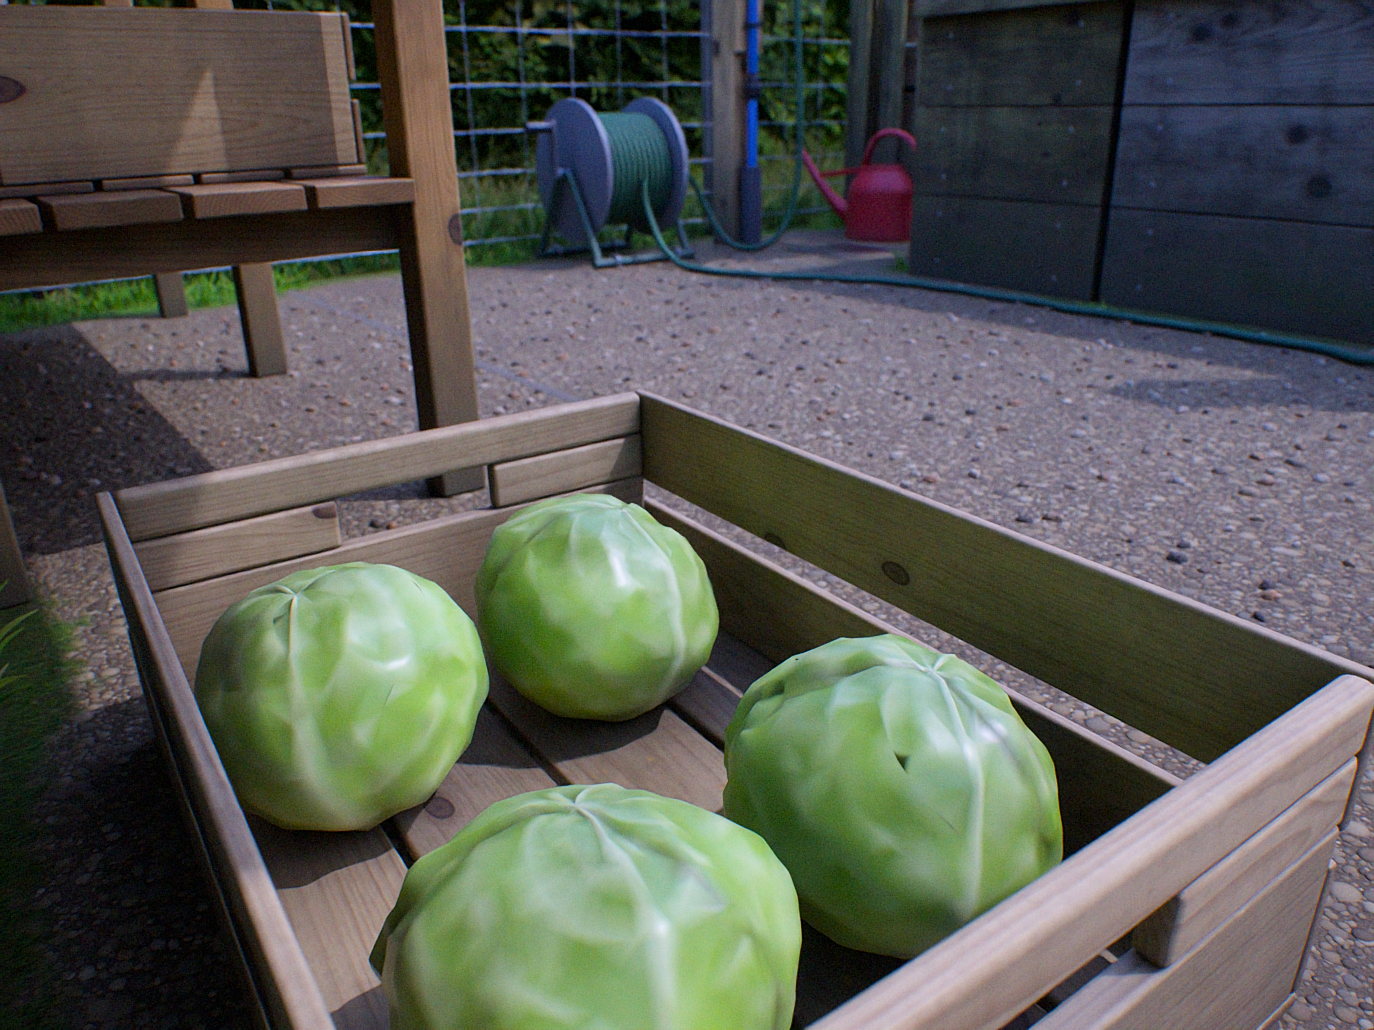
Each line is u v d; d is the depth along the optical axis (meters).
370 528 0.908
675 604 0.552
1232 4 1.584
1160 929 0.300
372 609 0.476
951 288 2.009
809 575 0.801
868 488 0.541
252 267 1.400
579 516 0.564
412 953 0.299
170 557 0.564
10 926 0.458
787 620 0.632
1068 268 1.935
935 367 1.438
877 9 2.923
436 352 0.925
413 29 0.828
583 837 0.319
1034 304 1.867
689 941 0.293
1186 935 0.302
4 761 0.580
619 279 2.256
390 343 1.659
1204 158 1.681
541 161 2.536
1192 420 1.178
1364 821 0.510
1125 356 1.486
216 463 1.090
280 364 1.462
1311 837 0.345
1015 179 1.979
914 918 0.365
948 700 0.389
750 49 2.595
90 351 1.656
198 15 0.809
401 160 0.866
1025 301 1.880
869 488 0.541
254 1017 0.362
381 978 0.337
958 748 0.373
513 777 0.548
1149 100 1.730
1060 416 1.201
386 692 0.453
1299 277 1.607
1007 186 1.997
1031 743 0.420
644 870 0.307
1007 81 1.939
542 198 2.575
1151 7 1.687
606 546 0.547
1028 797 0.374
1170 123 1.712
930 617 0.524
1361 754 0.354
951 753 0.371
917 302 1.927
